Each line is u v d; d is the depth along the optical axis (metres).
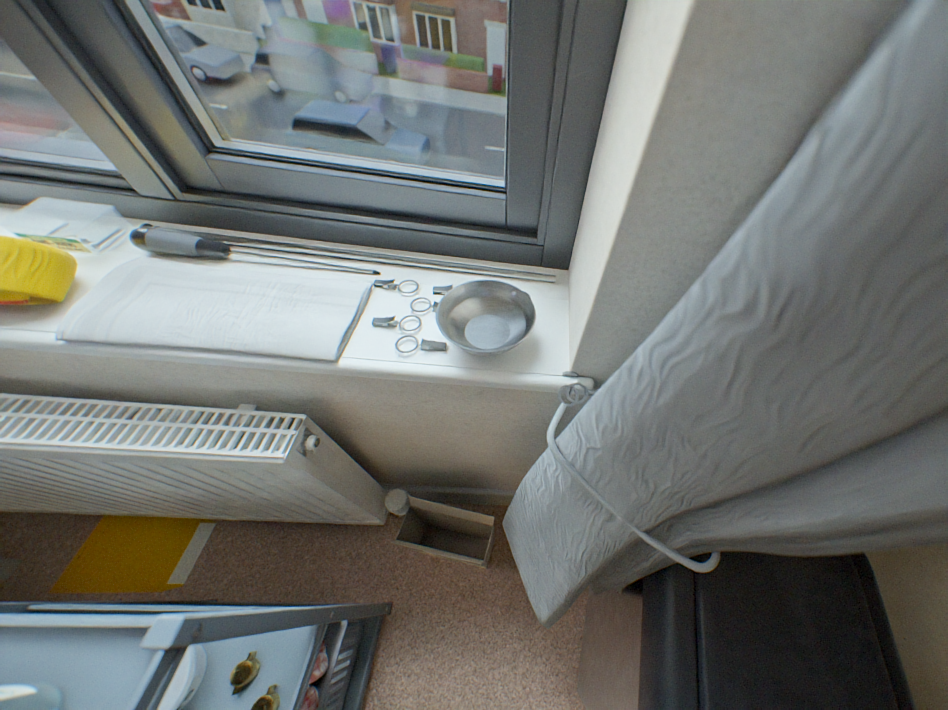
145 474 0.496
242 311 0.411
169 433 0.434
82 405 0.442
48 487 0.567
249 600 0.818
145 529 0.869
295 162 0.459
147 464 0.461
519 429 0.593
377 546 0.917
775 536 0.275
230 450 0.436
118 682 0.269
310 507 0.680
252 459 0.435
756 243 0.154
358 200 0.487
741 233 0.154
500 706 0.772
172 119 0.406
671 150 0.221
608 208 0.304
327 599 0.839
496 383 0.427
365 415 0.555
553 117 0.386
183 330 0.387
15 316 0.383
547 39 0.343
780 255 0.152
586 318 0.359
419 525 0.867
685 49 0.180
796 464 0.221
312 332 0.406
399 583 0.877
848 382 0.171
